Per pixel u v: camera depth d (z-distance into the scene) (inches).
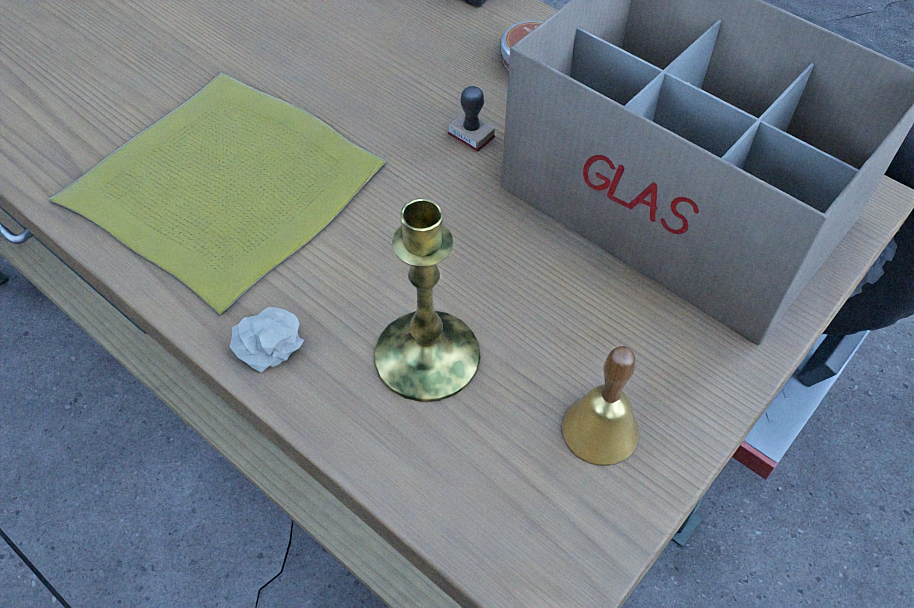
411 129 37.41
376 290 32.41
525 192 34.62
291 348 30.16
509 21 41.75
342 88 38.91
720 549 62.20
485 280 32.71
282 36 41.01
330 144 36.55
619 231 32.23
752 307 30.01
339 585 60.58
